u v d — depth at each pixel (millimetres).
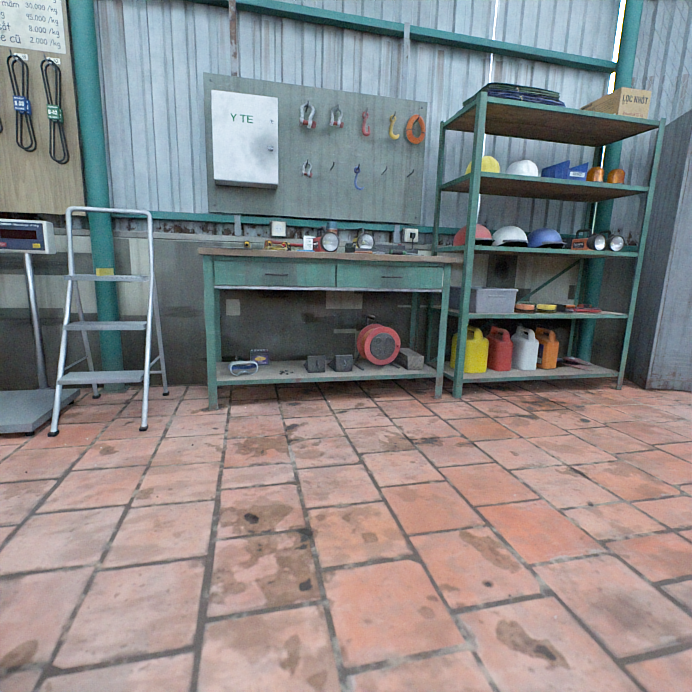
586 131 2606
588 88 2978
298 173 2514
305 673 774
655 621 914
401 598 958
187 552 1092
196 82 2387
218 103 2207
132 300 2455
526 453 1754
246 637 846
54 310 2368
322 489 1421
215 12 2347
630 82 2823
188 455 1648
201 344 2599
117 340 2399
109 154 2353
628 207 3110
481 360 2627
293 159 2491
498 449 1786
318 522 1236
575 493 1443
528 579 1030
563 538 1194
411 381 2851
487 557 1105
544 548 1148
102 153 2202
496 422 2111
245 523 1221
